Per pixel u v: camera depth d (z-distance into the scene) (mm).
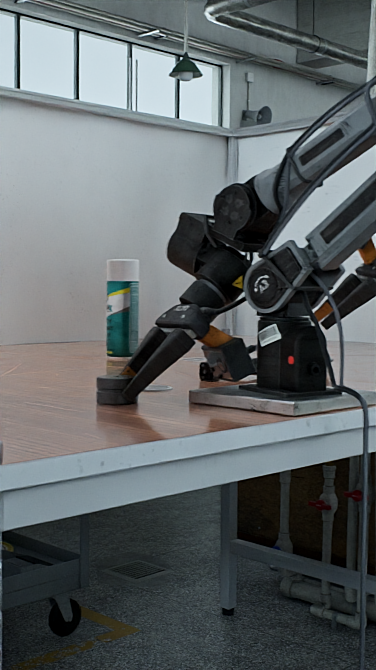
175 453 835
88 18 7642
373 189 973
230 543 2581
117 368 1526
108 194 2287
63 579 2377
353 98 976
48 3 7174
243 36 9022
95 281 2270
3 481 705
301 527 2897
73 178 2217
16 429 876
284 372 1047
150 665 2258
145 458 809
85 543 2420
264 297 1050
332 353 1911
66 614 2421
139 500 820
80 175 2230
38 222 2150
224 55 8838
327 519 2563
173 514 3750
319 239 1020
